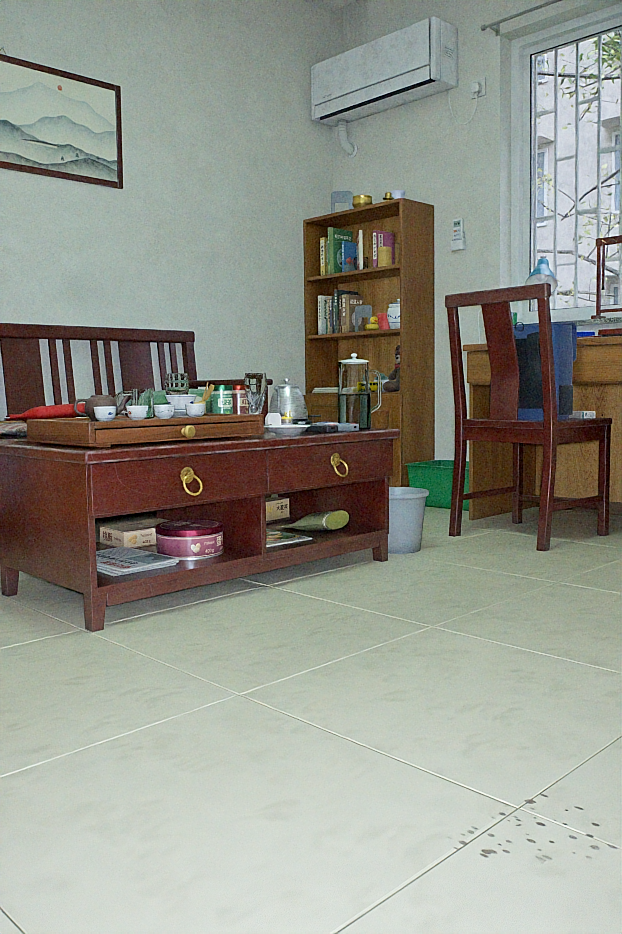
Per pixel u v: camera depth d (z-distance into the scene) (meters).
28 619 2.060
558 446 3.726
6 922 0.875
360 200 4.214
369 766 1.237
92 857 1.000
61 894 0.925
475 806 1.112
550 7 3.603
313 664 1.700
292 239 4.446
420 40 3.879
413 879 0.950
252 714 1.443
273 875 0.960
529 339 2.957
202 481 2.116
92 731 1.376
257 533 2.310
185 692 1.551
